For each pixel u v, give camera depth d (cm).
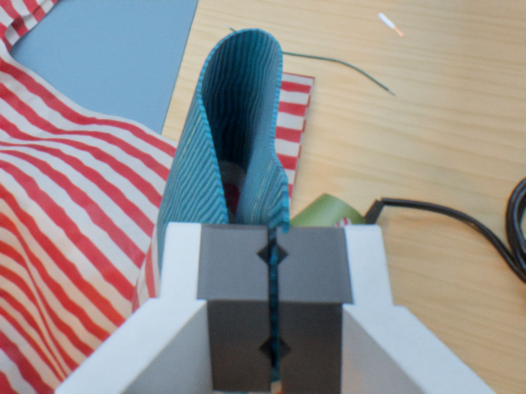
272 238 14.4
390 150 56.1
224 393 17.4
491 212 53.3
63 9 65.1
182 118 60.1
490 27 57.5
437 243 53.4
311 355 13.0
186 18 62.5
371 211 53.3
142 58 62.2
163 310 12.7
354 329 12.3
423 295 52.5
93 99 61.9
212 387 13.6
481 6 58.1
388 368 11.7
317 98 58.4
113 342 12.2
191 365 12.9
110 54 62.9
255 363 13.3
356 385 12.7
